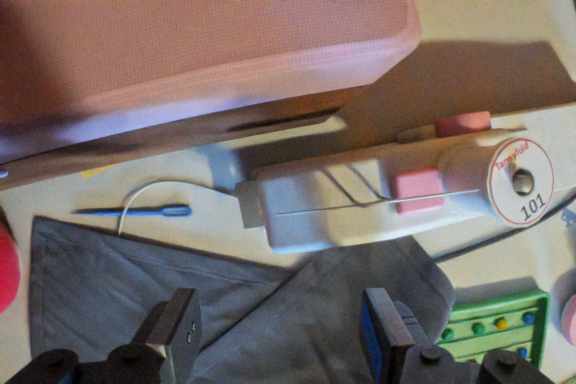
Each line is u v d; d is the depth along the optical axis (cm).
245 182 17.2
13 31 6.0
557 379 20.1
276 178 12.4
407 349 8.9
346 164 11.9
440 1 18.6
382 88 18.8
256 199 17.3
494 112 19.0
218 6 6.1
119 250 18.5
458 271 19.4
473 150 10.6
